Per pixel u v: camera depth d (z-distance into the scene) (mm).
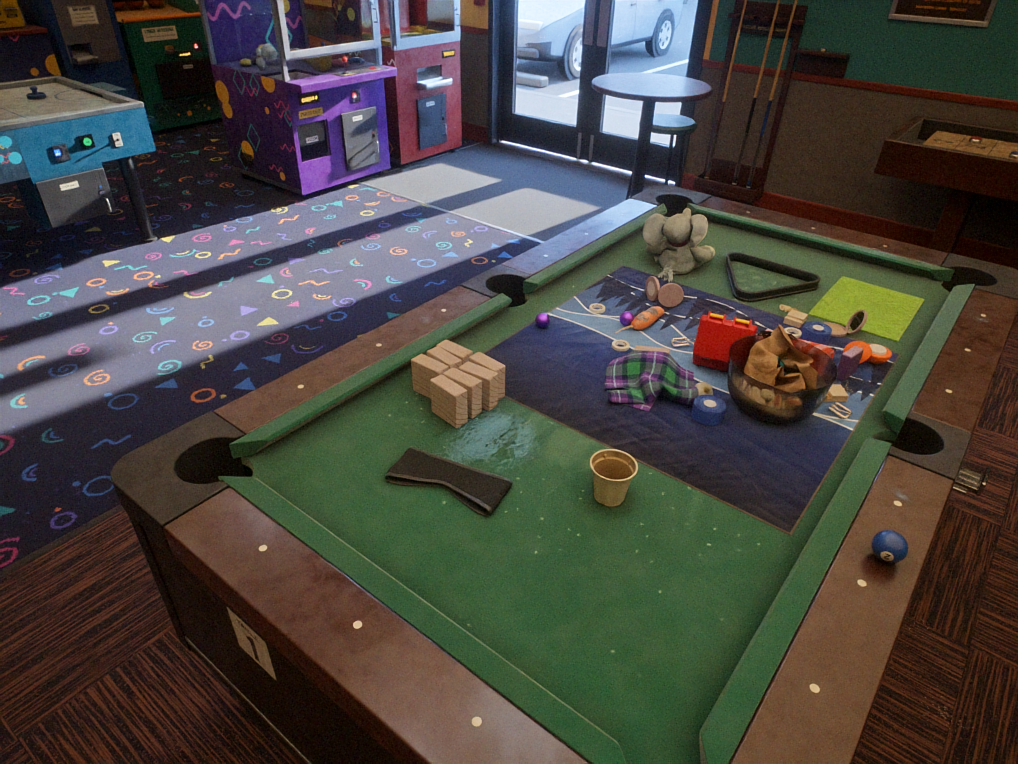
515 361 1800
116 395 2918
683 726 1000
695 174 5115
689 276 2253
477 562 1243
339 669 1016
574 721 959
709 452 1511
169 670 1880
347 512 1338
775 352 1643
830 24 4173
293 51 4376
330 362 1701
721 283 2215
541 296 2112
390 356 1731
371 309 3595
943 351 1809
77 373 3048
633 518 1342
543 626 1134
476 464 1463
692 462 1482
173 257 4067
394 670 1016
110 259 4024
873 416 1637
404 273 3960
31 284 3740
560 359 1813
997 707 1846
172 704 1800
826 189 4591
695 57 4863
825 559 1213
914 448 1581
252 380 3033
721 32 4576
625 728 996
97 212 3860
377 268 4007
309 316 3518
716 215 2614
